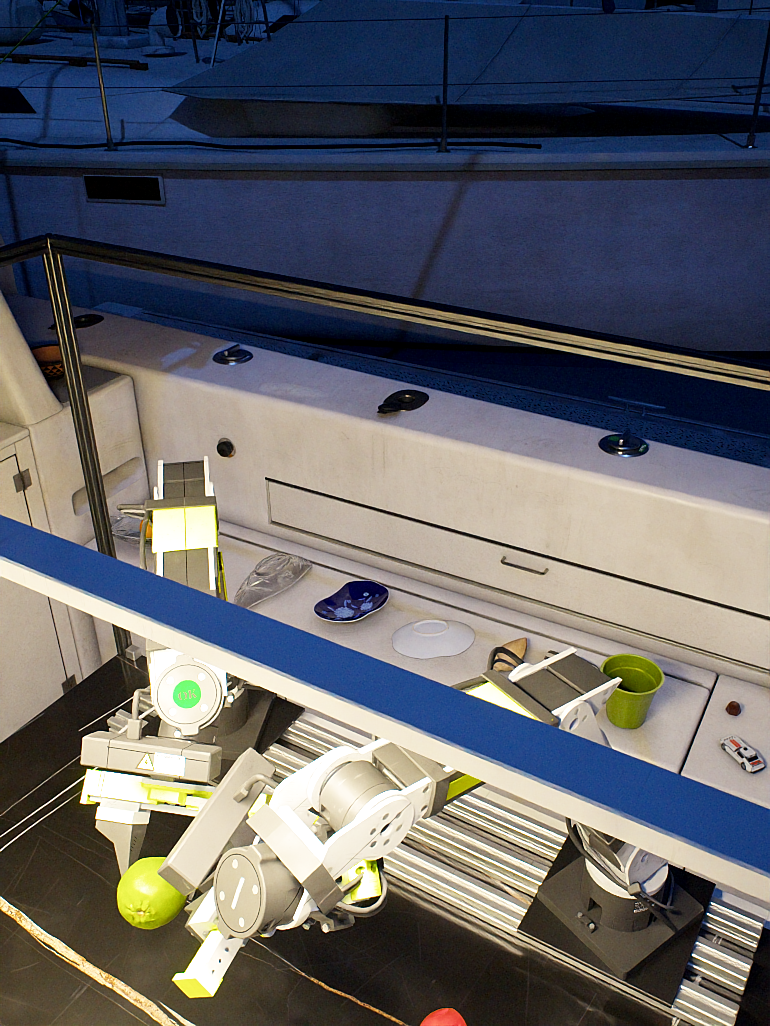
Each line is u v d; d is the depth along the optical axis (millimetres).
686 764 1756
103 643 2540
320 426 2216
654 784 412
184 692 873
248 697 1468
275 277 1106
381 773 739
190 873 721
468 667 1997
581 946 1114
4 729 2350
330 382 2344
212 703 874
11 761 1426
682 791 408
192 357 2495
